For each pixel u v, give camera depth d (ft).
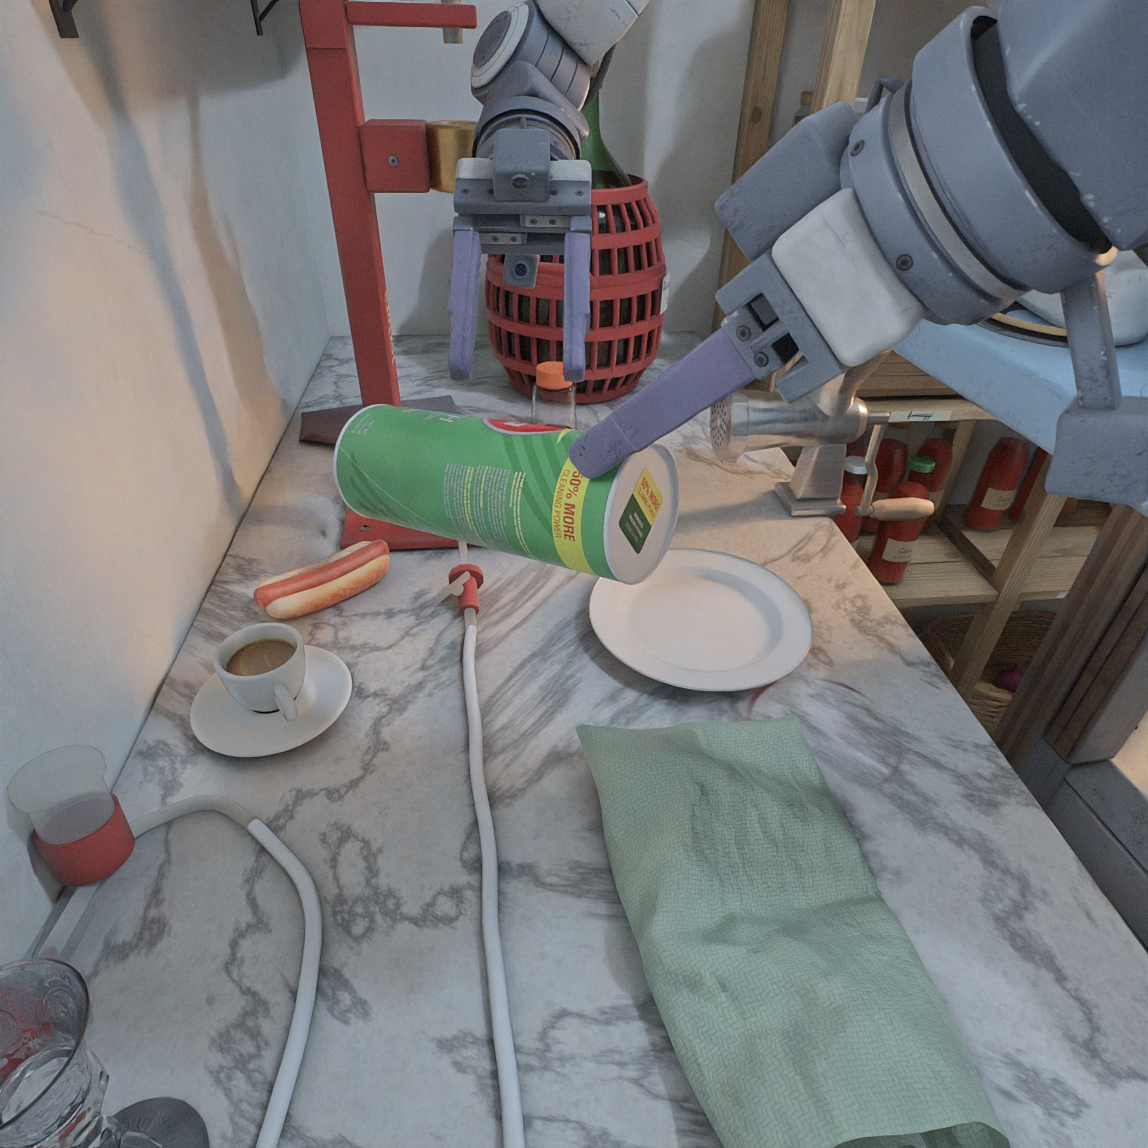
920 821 1.668
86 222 1.716
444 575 2.385
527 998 1.344
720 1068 1.165
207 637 2.120
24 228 1.485
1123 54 0.469
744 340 0.729
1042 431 1.682
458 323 1.324
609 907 1.488
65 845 1.372
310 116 3.607
